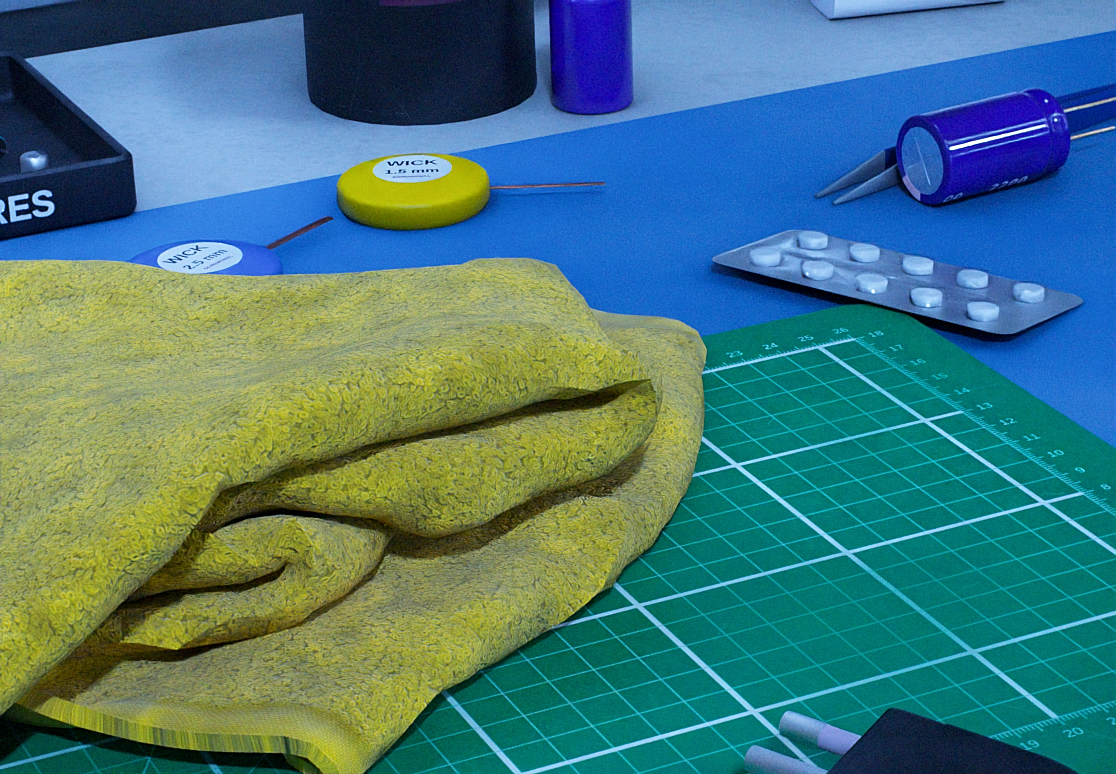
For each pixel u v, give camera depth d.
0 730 0.608
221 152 0.928
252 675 0.597
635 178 0.892
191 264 0.810
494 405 0.624
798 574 0.659
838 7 1.025
